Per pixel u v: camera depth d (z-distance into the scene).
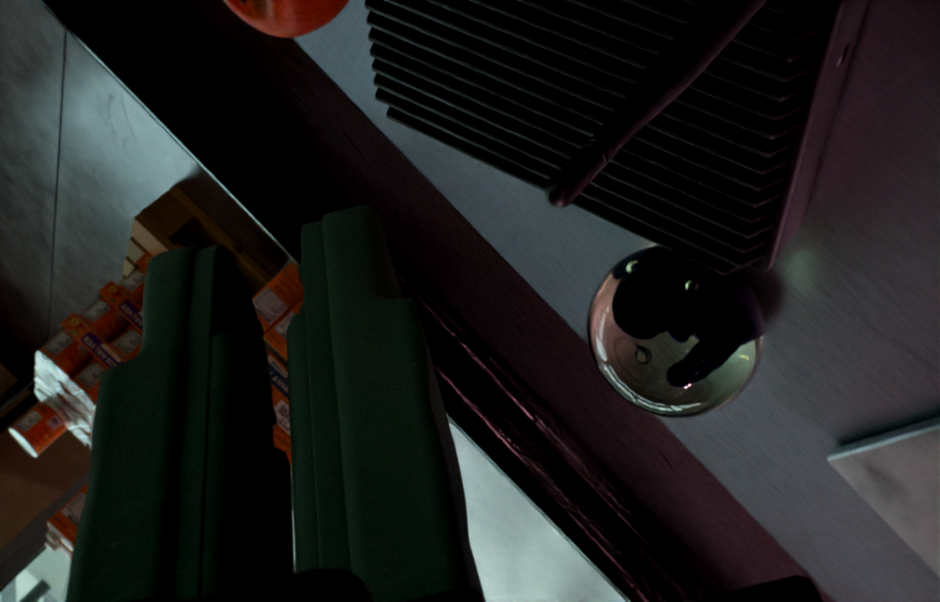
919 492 0.482
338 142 0.631
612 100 0.396
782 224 0.397
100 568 0.109
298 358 0.130
